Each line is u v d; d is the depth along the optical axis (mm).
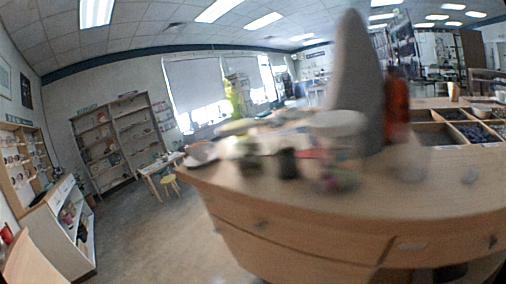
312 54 9158
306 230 328
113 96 2792
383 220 167
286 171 350
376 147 324
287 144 543
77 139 2006
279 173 366
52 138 1606
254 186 370
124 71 2952
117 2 1291
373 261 231
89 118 2346
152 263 956
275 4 3077
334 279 331
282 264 466
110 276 708
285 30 5328
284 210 290
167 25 2801
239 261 746
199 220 1499
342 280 312
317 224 251
